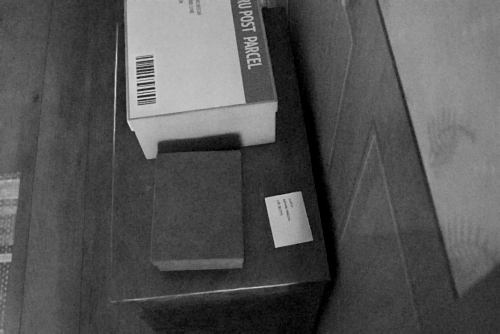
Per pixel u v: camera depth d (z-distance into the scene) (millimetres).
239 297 1065
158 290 975
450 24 370
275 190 1055
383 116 570
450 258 415
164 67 1017
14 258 1815
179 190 987
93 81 2141
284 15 1259
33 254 1819
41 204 1903
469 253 377
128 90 996
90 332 1692
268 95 977
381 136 586
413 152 481
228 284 974
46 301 1743
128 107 979
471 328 327
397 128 523
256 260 993
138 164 1095
